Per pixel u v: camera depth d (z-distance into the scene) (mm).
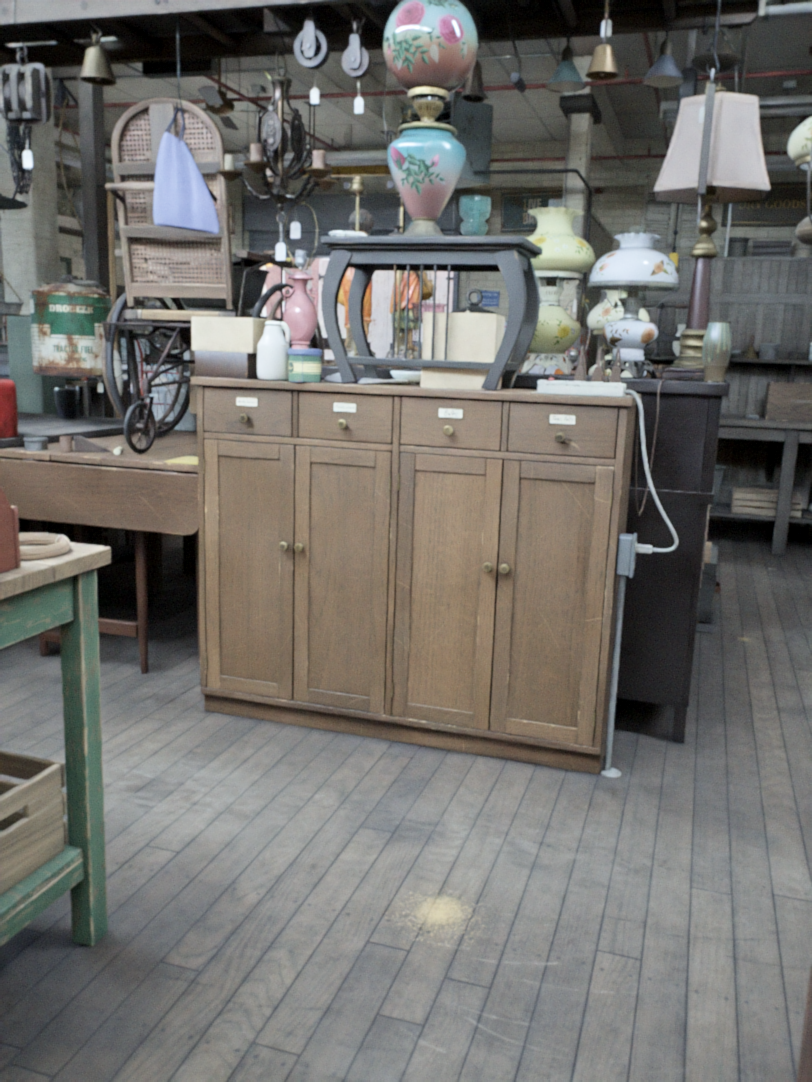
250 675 2798
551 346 2809
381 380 2598
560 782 2491
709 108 2387
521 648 2529
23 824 1594
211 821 2221
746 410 6113
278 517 2674
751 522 6715
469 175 6994
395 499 2554
